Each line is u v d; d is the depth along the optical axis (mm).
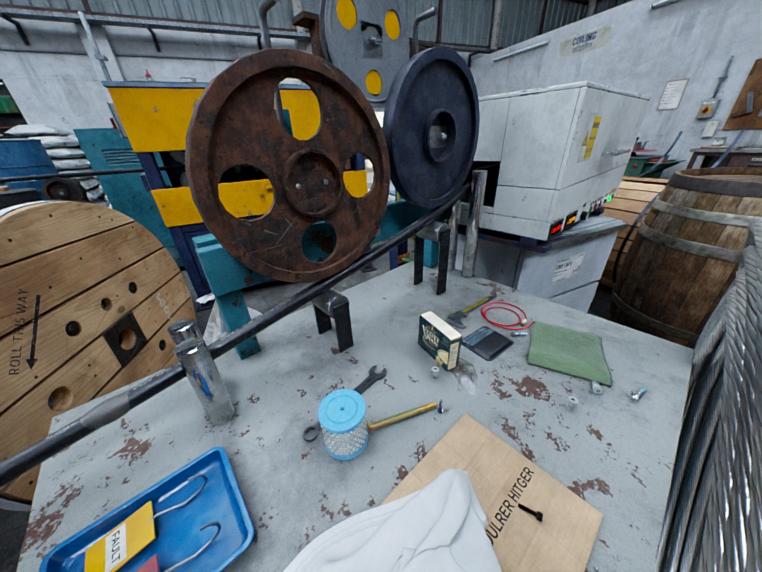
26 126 3470
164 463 451
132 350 1037
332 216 578
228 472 410
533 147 754
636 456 426
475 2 6033
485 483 399
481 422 488
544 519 358
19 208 744
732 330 234
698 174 1349
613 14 3866
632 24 3715
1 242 679
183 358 425
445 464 424
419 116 645
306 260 572
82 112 4178
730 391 173
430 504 367
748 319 182
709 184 1089
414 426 487
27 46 3725
